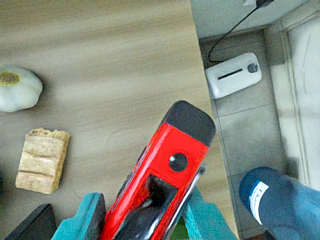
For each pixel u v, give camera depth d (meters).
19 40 0.205
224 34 0.898
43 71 0.210
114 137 0.225
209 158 0.240
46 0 0.204
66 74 0.213
